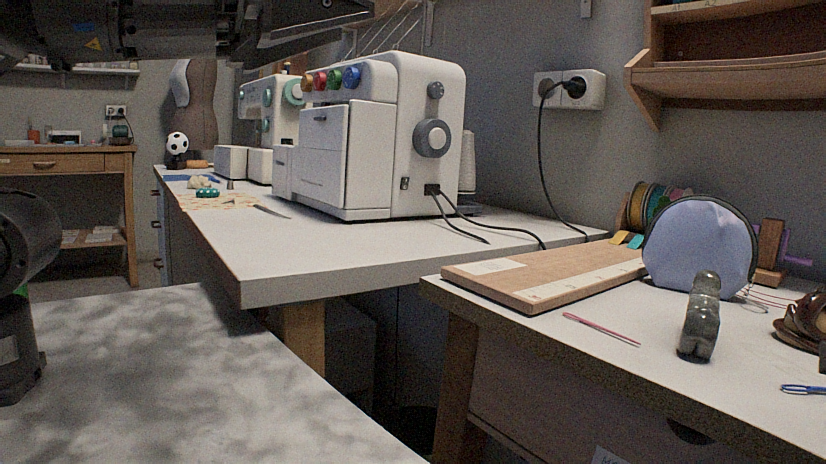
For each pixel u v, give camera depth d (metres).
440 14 1.003
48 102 2.102
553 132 0.765
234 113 2.766
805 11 0.415
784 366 0.217
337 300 1.354
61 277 2.139
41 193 2.167
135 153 2.475
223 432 0.225
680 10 0.489
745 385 0.196
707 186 0.536
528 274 0.368
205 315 0.387
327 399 0.274
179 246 1.287
